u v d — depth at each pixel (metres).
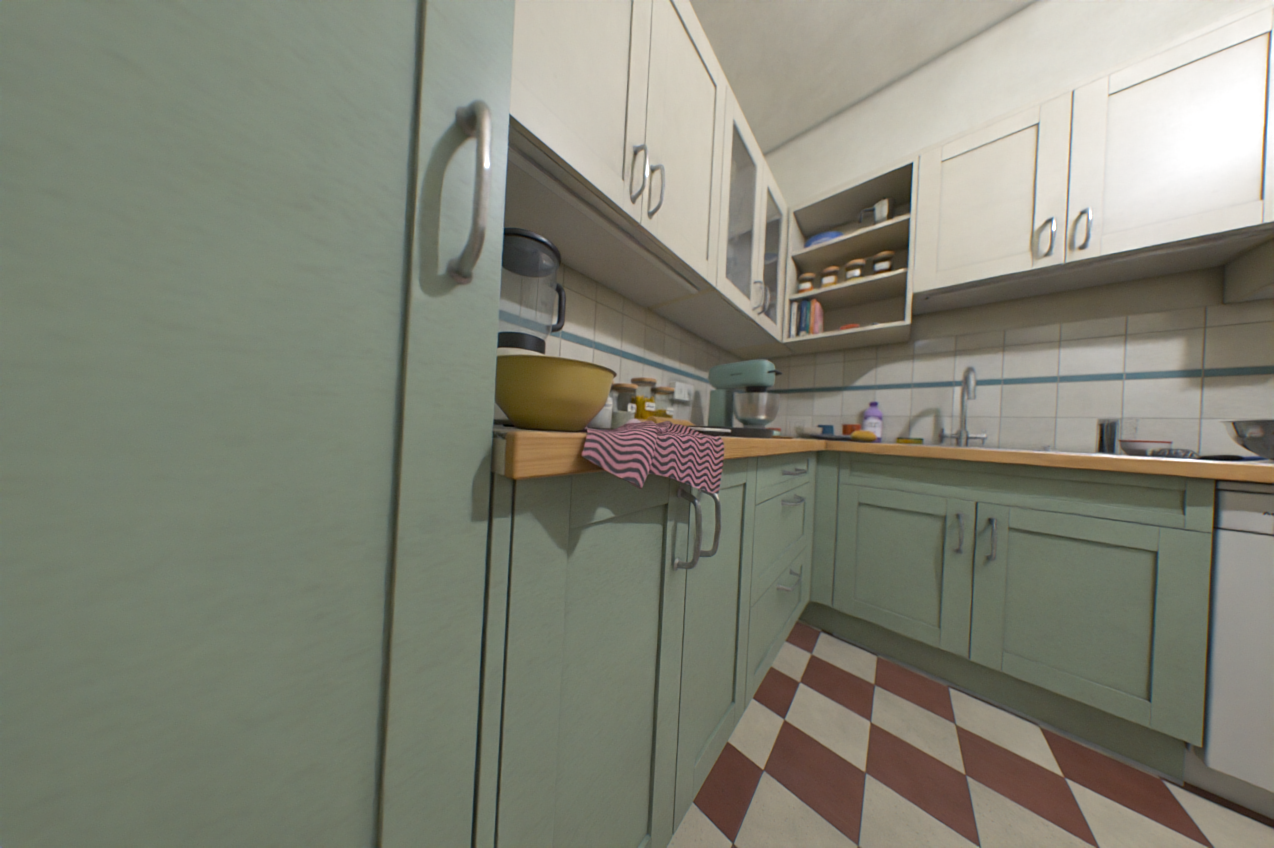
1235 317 1.027
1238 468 0.734
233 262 0.172
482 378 0.269
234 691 0.178
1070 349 1.250
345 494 0.211
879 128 1.717
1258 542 0.734
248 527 0.180
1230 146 0.894
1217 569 0.766
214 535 0.171
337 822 0.214
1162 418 1.109
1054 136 1.107
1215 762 0.759
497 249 0.275
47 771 0.139
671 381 1.495
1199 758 0.784
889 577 1.199
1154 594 0.823
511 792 0.306
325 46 0.196
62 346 0.138
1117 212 1.017
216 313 0.169
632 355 1.273
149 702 0.158
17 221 0.130
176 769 0.165
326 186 0.199
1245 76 0.883
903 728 0.937
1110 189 1.028
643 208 0.800
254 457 0.181
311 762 0.204
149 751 0.158
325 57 0.196
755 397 1.274
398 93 0.224
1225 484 0.764
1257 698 0.728
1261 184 0.862
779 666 1.162
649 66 0.797
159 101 0.154
